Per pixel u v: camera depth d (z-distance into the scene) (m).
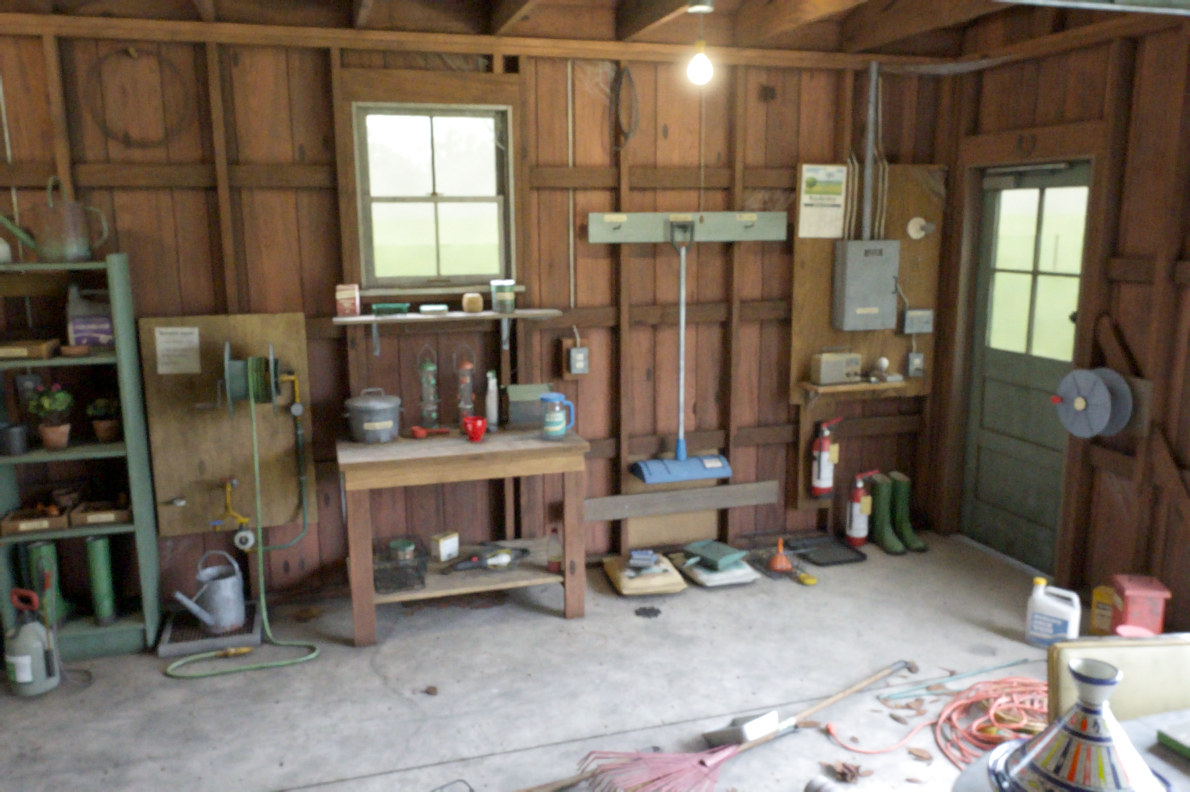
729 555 4.640
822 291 4.953
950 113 4.999
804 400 5.042
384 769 3.107
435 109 4.290
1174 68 3.833
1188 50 3.672
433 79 4.209
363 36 4.093
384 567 4.362
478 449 4.010
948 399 5.188
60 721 3.423
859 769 3.056
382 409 4.108
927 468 5.378
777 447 5.172
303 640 4.066
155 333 4.049
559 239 4.603
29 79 3.840
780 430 5.105
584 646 3.988
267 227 4.206
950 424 5.187
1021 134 4.542
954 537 5.283
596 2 4.393
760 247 4.923
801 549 4.832
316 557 4.544
